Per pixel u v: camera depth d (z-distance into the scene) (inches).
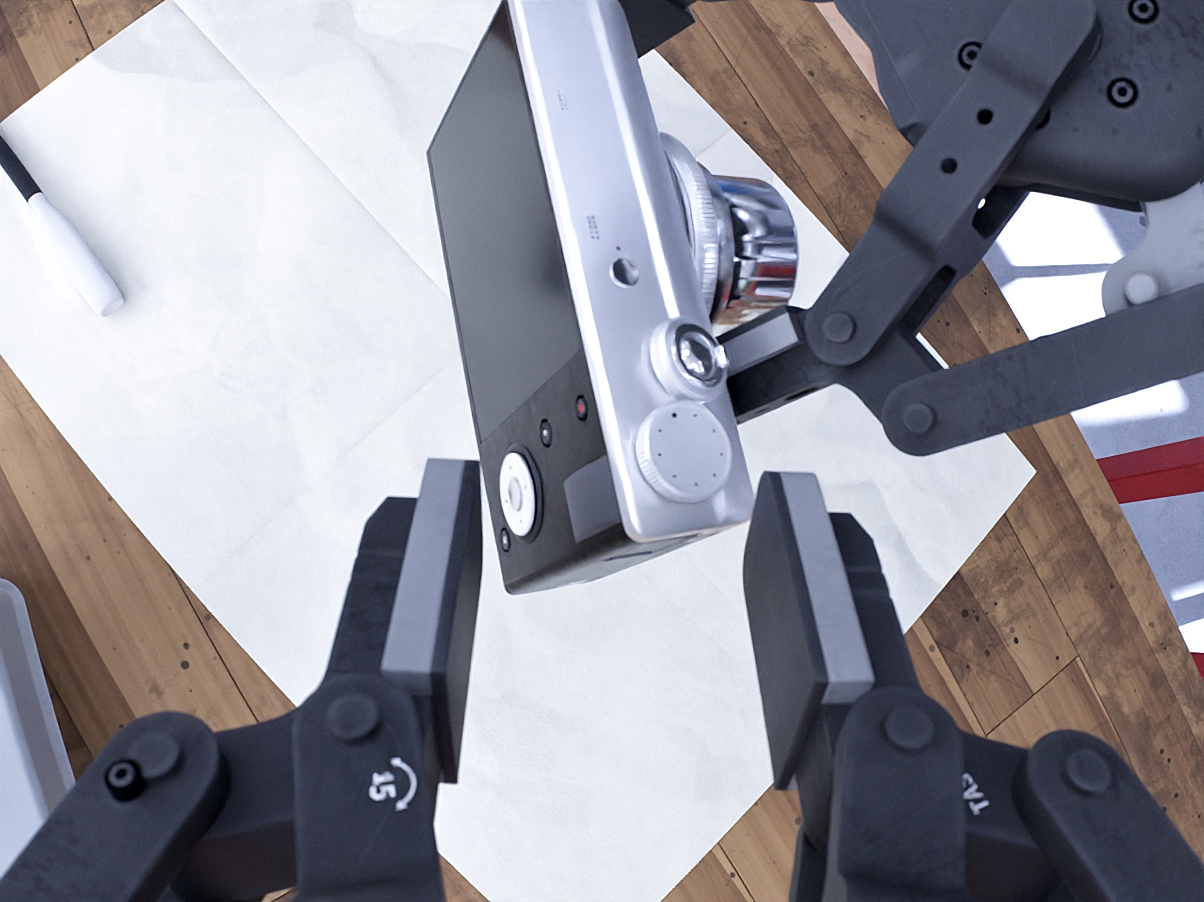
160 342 9.20
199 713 8.72
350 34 10.15
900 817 3.07
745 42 11.17
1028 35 4.53
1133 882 2.84
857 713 3.44
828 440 10.49
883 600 4.19
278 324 9.48
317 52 10.03
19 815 6.98
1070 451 11.18
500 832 9.10
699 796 9.56
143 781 2.96
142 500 8.92
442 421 9.66
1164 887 2.81
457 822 9.04
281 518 9.18
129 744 3.10
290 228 9.66
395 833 2.94
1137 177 4.62
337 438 9.42
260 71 9.86
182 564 8.91
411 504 4.54
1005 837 3.21
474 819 9.08
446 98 10.25
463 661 4.23
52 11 9.49
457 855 8.98
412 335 9.74
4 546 8.56
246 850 3.17
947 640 10.42
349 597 4.02
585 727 9.45
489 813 9.11
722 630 9.90
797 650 3.91
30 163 9.18
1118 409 51.54
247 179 9.65
